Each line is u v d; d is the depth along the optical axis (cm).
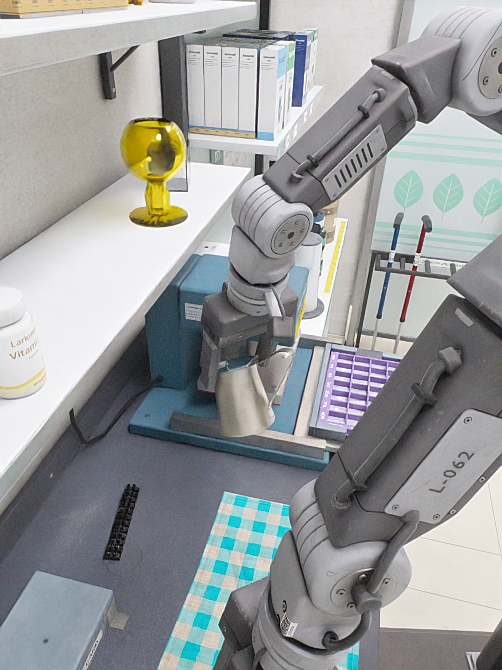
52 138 79.8
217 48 114.4
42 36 38.1
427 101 48.8
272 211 49.1
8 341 44.9
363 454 29.0
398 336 256.5
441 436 25.4
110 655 71.1
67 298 64.2
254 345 107.3
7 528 82.0
